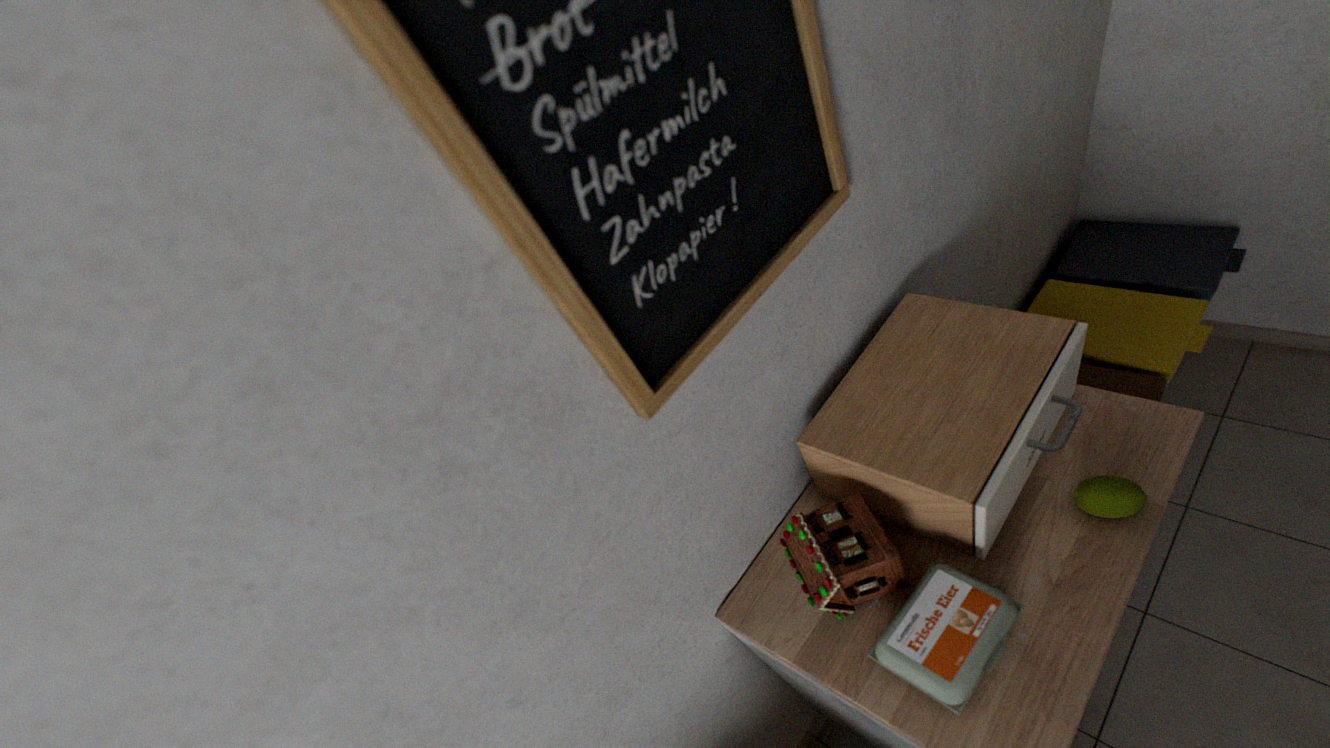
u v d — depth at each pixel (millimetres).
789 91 589
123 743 350
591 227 466
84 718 332
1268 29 1210
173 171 286
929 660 660
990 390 755
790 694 1228
